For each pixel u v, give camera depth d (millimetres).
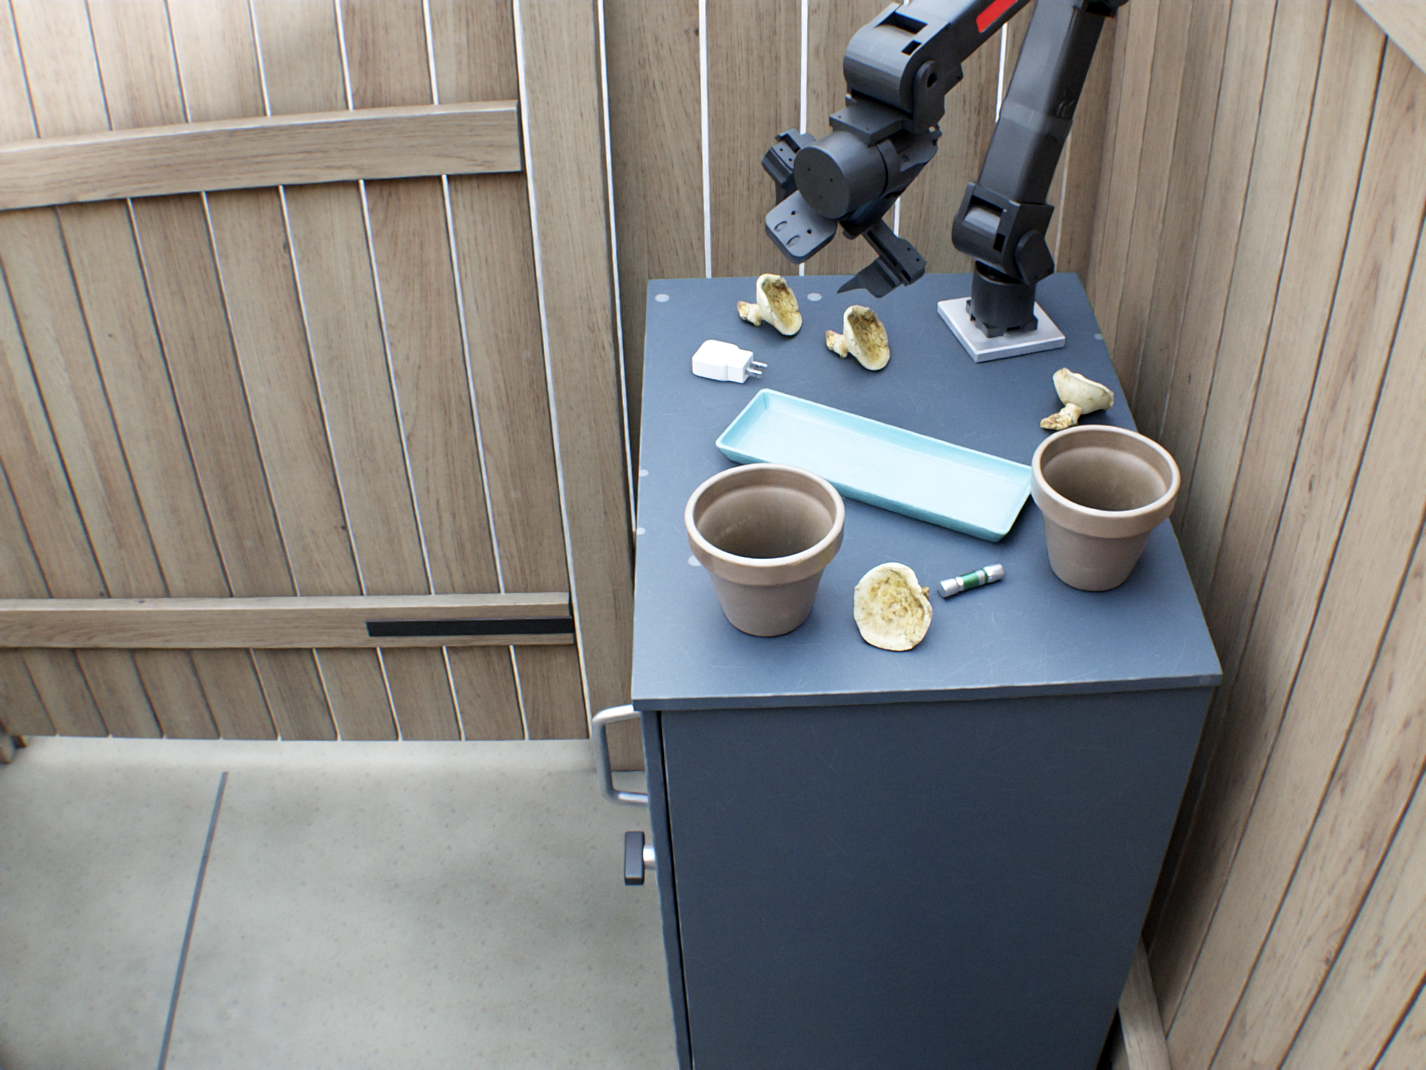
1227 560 1330
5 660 2162
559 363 1861
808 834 1237
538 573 2102
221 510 2001
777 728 1153
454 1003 1997
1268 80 1164
